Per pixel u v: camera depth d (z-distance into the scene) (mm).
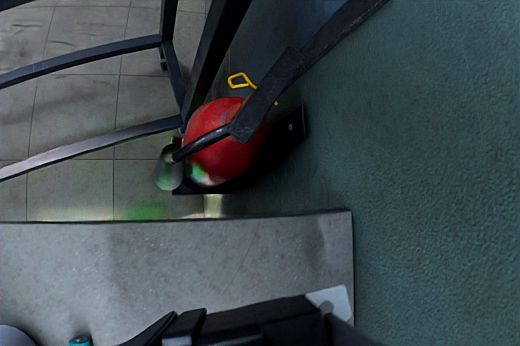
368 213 220
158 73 1013
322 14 334
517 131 108
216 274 188
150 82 999
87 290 155
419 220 171
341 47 247
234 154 317
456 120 144
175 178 356
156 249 175
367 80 217
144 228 174
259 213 464
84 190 876
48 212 820
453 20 136
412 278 174
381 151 206
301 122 310
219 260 190
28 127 816
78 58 722
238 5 329
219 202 765
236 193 598
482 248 127
